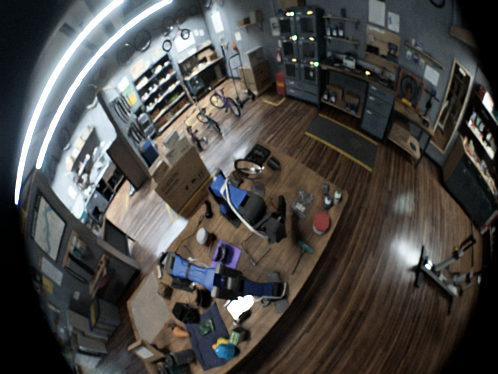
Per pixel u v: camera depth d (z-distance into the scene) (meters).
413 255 0.917
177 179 2.067
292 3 1.780
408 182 1.420
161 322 0.611
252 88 3.749
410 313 0.575
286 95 3.407
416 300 0.606
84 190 2.361
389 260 1.069
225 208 0.782
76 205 2.081
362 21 1.346
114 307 1.165
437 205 0.963
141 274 1.687
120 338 0.893
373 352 0.587
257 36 3.233
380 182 1.621
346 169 1.913
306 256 0.730
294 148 2.390
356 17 1.381
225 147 2.862
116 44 2.020
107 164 3.027
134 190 2.974
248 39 3.502
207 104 4.452
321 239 0.756
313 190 0.941
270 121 2.969
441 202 0.926
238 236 0.897
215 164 2.661
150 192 2.792
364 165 1.850
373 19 1.165
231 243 0.880
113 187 3.372
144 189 2.939
